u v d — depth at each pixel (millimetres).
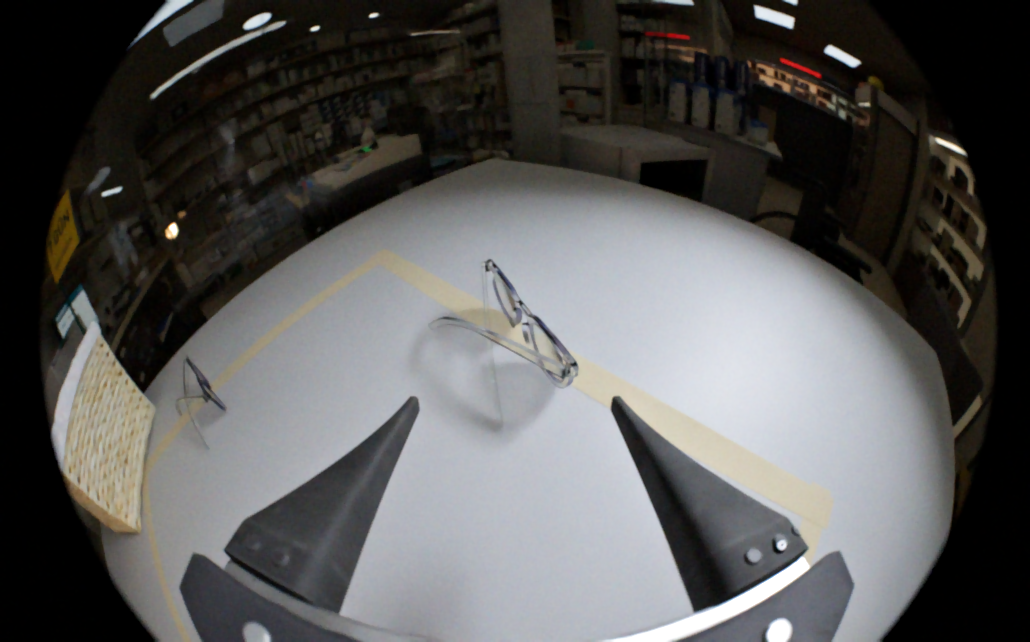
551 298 306
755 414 186
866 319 229
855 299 261
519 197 518
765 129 1009
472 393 233
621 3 1529
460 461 192
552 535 152
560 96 1848
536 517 161
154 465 142
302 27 1363
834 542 83
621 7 1576
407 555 144
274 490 167
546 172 628
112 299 456
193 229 1875
